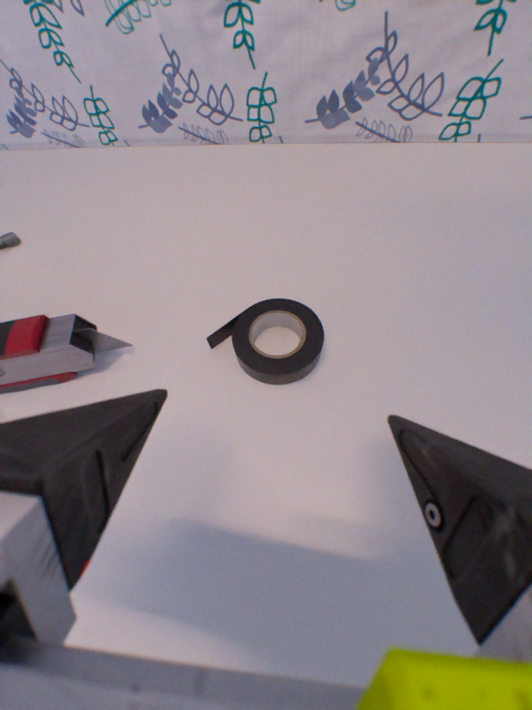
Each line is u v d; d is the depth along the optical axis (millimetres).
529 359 156
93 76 297
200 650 109
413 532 122
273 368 153
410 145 286
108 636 114
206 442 151
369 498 130
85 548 60
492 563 53
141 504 139
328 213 242
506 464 67
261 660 106
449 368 158
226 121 309
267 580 118
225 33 248
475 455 71
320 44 241
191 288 212
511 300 177
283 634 109
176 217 263
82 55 283
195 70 275
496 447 135
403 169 265
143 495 141
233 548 125
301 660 105
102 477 65
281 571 119
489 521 55
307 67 256
